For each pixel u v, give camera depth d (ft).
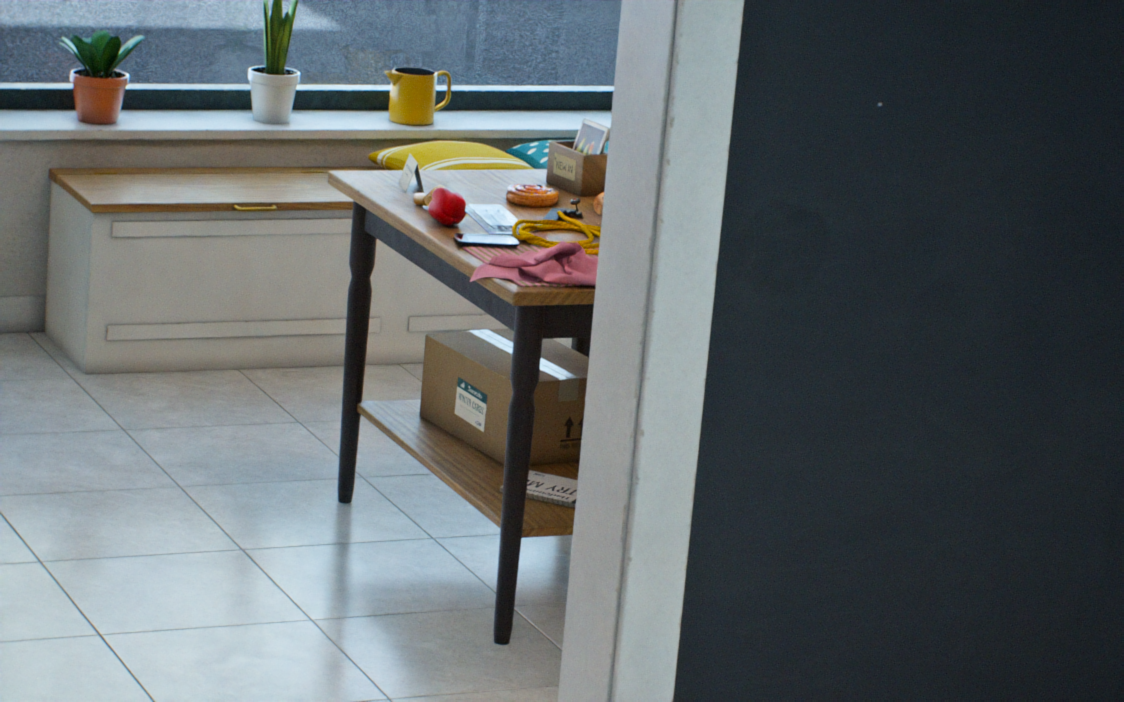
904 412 14.650
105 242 26.770
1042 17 14.370
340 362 27.948
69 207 27.274
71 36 27.763
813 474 14.541
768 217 14.077
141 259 26.940
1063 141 14.598
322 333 27.781
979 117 14.380
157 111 28.774
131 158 28.104
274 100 28.599
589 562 14.526
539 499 22.200
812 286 14.266
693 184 13.811
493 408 22.999
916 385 14.637
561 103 30.464
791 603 14.685
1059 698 15.467
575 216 23.060
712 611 14.522
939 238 14.469
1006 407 14.874
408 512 24.238
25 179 27.766
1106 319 14.968
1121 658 15.555
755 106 13.898
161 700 20.220
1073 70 14.515
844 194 14.203
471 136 29.272
